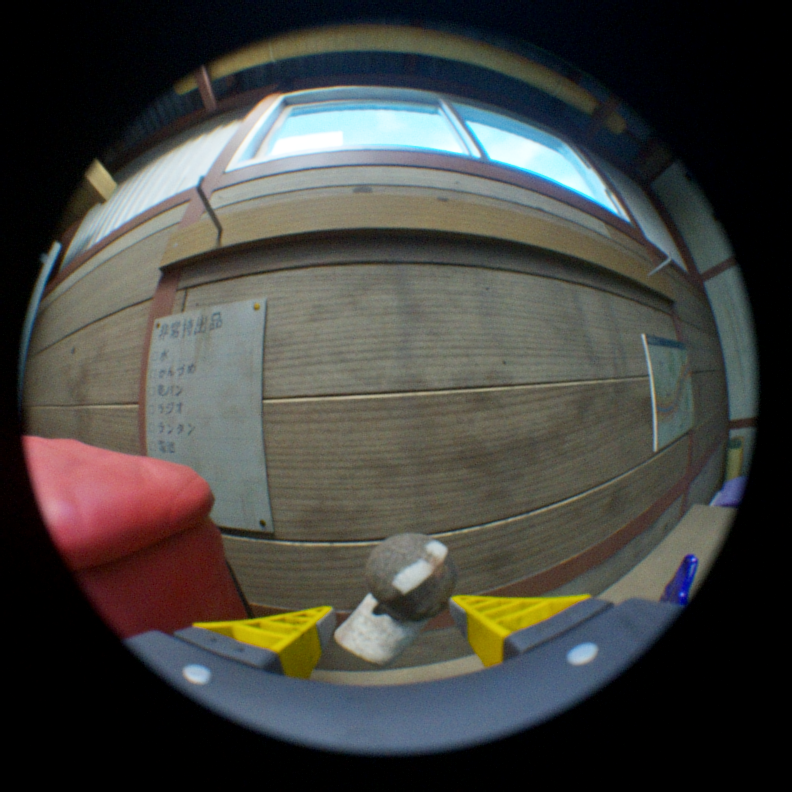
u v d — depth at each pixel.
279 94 0.448
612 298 0.395
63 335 0.265
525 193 0.414
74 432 0.246
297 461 0.301
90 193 0.254
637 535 0.322
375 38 0.260
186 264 0.324
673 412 0.374
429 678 0.215
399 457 0.313
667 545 0.286
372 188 0.372
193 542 0.108
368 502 0.301
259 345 0.311
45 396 0.230
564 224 0.410
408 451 0.315
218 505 0.275
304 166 0.370
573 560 0.305
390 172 0.385
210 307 0.312
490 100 0.628
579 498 0.325
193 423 0.288
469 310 0.351
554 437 0.335
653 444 0.357
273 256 0.337
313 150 0.385
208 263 0.327
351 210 0.334
